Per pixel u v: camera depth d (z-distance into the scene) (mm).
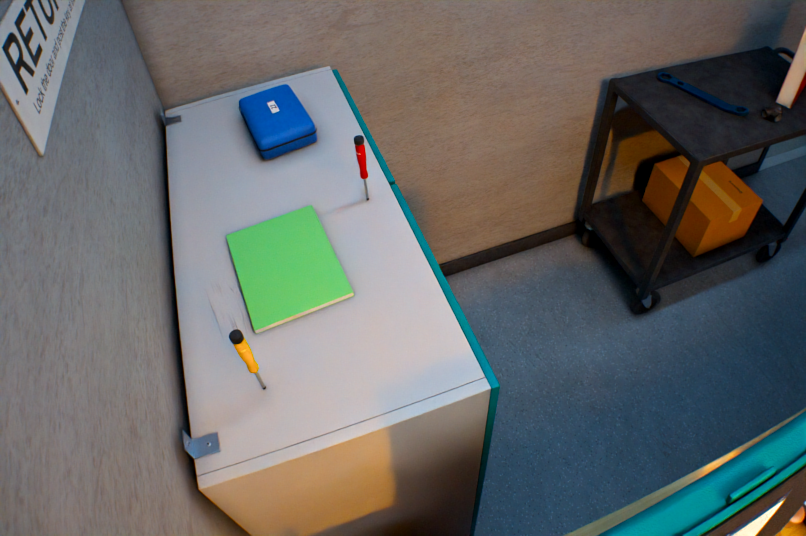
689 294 2182
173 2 1197
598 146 1966
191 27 1256
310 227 991
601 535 459
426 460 897
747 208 1921
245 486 739
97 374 541
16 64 508
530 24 1585
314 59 1436
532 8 1546
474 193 2031
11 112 486
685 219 2006
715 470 487
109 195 751
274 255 952
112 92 902
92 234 643
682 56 1885
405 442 811
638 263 2024
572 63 1745
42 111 560
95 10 898
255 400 785
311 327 863
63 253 541
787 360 1948
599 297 2203
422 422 780
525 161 2003
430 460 904
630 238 2107
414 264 934
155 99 1291
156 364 748
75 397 474
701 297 2169
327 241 967
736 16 1826
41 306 460
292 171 1112
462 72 1630
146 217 926
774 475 468
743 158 2510
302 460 737
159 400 712
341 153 1140
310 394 787
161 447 660
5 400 357
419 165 1839
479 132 1826
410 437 804
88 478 446
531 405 1920
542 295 2227
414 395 778
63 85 658
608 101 1820
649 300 2053
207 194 1083
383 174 1089
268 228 996
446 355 817
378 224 1000
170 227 1093
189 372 820
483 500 1716
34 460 370
